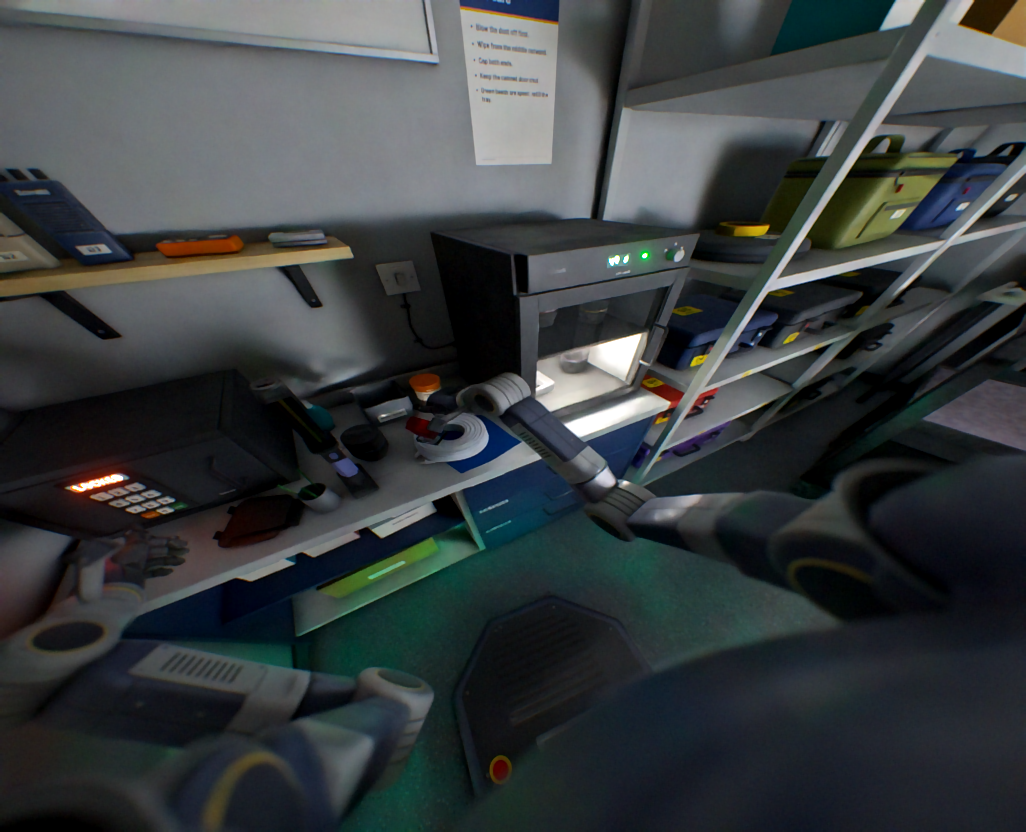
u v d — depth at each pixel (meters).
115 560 0.374
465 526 1.282
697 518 0.314
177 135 0.472
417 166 0.625
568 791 0.075
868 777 0.059
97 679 0.249
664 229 0.613
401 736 0.316
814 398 1.809
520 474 0.830
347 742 0.226
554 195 0.788
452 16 0.508
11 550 0.508
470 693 0.783
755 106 0.705
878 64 0.427
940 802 0.056
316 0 0.437
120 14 0.384
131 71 0.419
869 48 0.408
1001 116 0.987
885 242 0.896
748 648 0.115
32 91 0.399
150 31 0.398
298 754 0.185
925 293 1.480
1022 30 0.545
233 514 0.620
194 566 0.545
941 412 1.040
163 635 0.620
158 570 0.436
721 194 1.029
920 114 0.896
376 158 0.590
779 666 0.092
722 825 0.055
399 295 0.794
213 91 0.458
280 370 0.795
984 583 0.132
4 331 0.536
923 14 0.367
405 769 0.829
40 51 0.383
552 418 0.458
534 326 0.557
